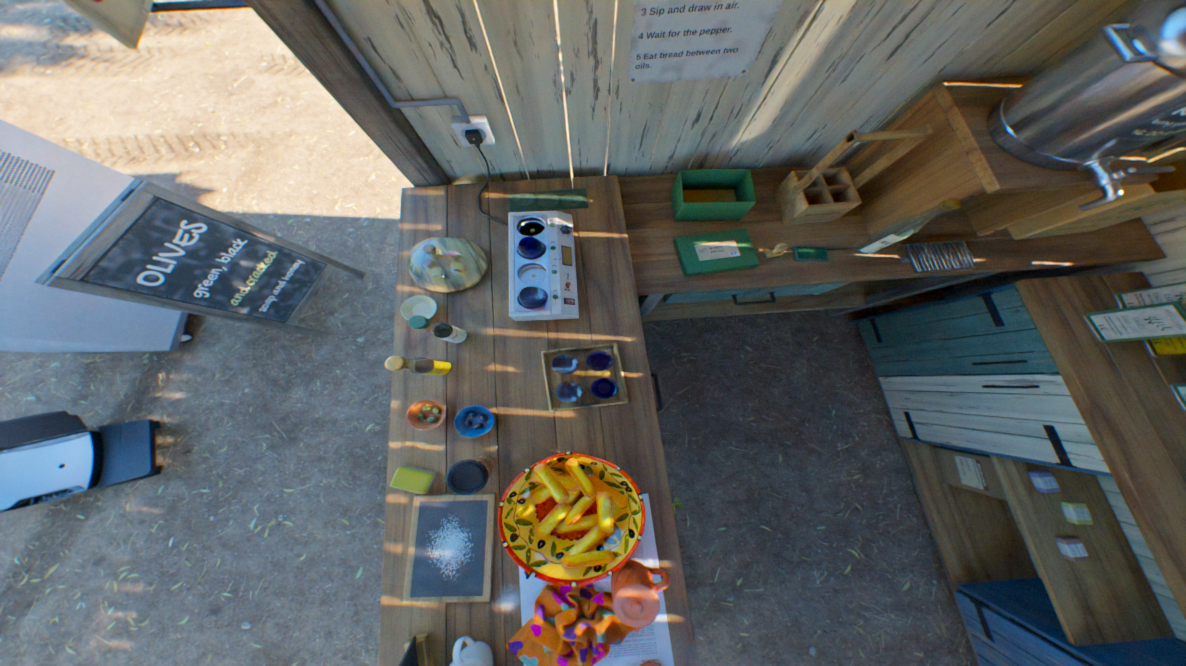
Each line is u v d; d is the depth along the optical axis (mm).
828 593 1503
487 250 977
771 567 1530
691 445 1678
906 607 1487
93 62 2411
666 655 708
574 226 999
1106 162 687
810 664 1431
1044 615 1232
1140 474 915
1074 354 1008
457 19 633
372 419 1715
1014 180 728
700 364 1793
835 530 1572
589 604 720
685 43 709
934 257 1017
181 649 1448
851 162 1091
